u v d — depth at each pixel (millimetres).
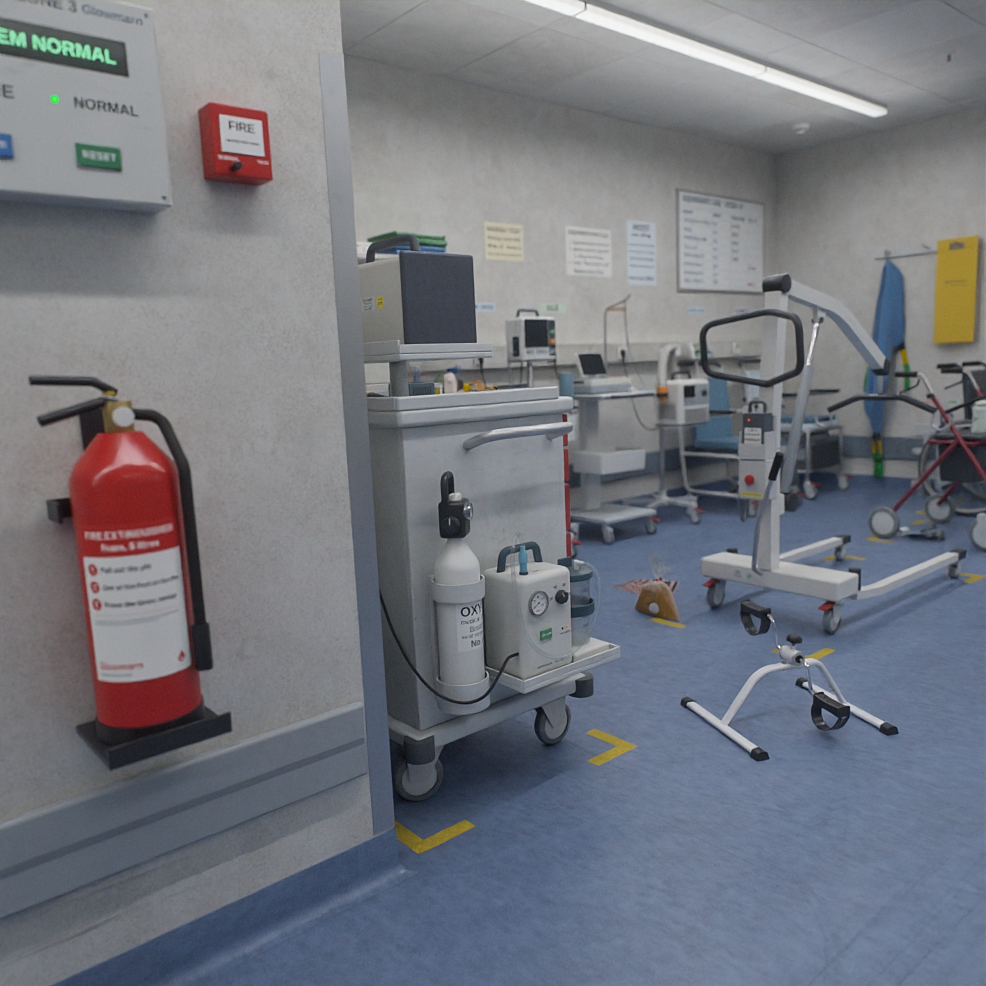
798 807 1926
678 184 5839
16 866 1248
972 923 1513
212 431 1407
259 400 1456
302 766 1548
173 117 1321
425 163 4470
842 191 6233
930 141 5726
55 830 1280
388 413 1833
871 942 1476
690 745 2258
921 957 1434
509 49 4136
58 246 1232
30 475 1236
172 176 1328
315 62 1467
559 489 2167
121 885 1376
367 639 1644
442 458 1912
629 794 2017
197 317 1374
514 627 1918
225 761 1450
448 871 1739
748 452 3124
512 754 2252
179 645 1235
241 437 1441
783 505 3253
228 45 1367
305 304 1496
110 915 1369
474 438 1913
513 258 4922
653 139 5629
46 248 1223
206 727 1253
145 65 1223
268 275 1446
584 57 4289
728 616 3368
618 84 4729
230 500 1438
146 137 1232
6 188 1123
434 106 4474
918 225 5857
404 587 1912
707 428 5838
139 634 1194
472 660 1860
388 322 1873
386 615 1872
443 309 1873
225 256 1395
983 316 5618
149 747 1200
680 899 1616
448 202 4589
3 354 1199
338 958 1495
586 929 1542
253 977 1457
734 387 6492
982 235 5559
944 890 1609
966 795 1946
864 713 2370
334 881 1643
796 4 3753
